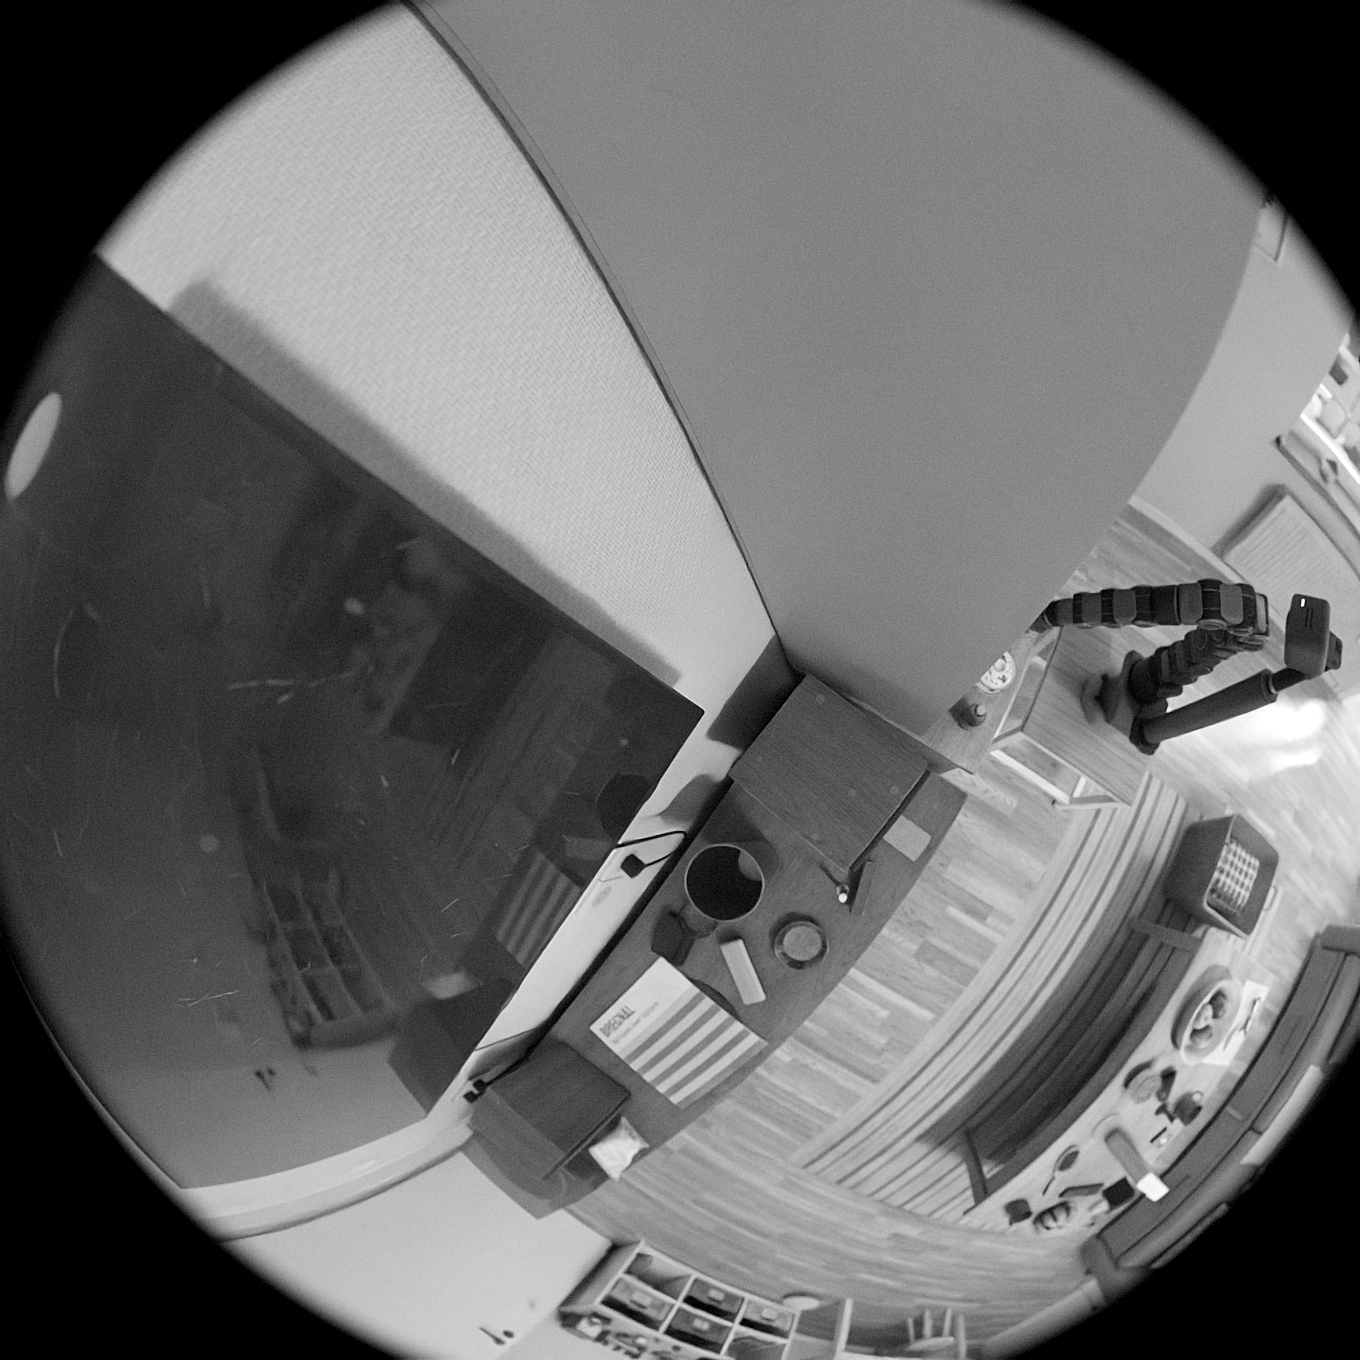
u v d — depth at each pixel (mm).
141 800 63
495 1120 537
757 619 673
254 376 87
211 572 77
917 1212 668
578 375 232
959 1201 630
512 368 196
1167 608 346
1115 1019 685
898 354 150
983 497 197
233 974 106
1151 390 76
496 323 170
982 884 1136
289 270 67
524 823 300
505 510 250
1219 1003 332
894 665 524
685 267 158
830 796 572
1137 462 105
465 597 178
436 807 218
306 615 117
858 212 91
